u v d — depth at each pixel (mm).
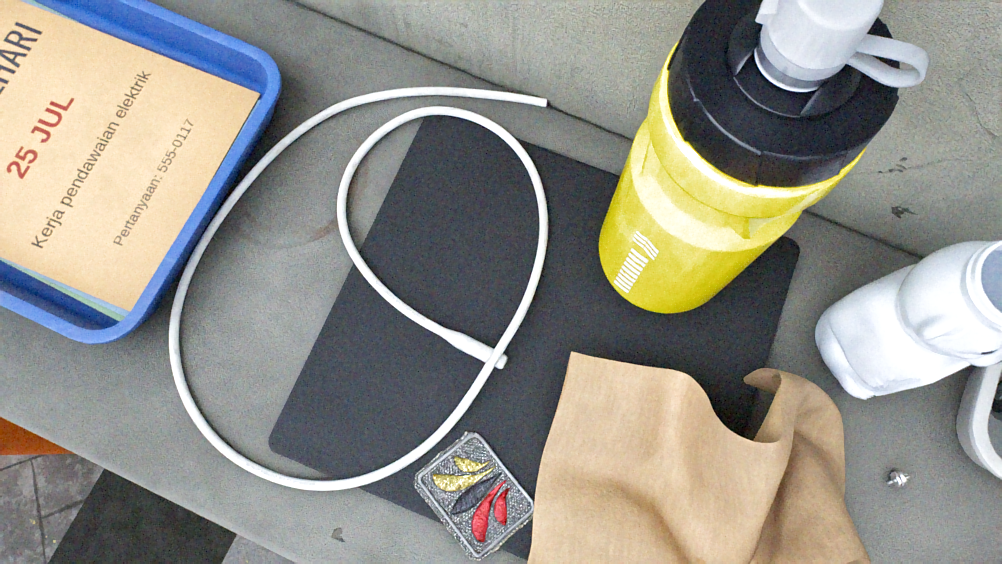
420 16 405
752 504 320
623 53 356
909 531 366
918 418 381
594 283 394
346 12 436
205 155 410
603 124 426
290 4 446
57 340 389
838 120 205
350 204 411
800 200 226
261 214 409
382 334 386
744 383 380
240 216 408
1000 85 275
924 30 266
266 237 405
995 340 274
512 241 401
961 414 369
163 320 392
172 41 424
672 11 314
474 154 415
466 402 368
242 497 368
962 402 374
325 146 420
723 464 322
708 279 307
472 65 429
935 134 314
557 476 363
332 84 431
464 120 420
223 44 405
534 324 388
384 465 368
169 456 373
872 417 381
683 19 315
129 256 394
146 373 384
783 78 201
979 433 339
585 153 420
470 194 408
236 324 392
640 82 372
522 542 358
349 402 376
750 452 304
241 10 445
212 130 414
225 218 408
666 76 232
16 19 433
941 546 364
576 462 366
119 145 411
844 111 206
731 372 382
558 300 392
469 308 390
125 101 419
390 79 433
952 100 292
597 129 425
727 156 211
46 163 408
